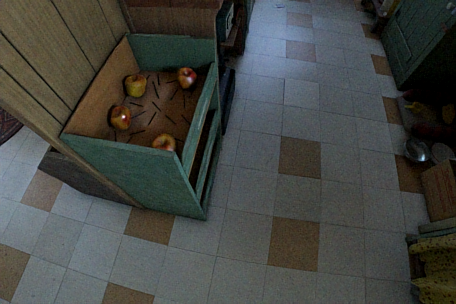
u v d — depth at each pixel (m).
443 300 0.655
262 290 0.912
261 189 1.137
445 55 1.129
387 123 1.308
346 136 1.270
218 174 1.183
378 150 1.219
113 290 0.918
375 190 1.107
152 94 0.736
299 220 1.054
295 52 1.632
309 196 1.109
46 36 0.413
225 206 1.101
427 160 1.177
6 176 1.201
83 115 0.551
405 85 1.389
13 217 1.080
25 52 0.376
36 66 0.406
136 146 0.470
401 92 1.433
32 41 0.386
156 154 0.460
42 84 0.429
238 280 0.936
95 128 0.609
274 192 1.127
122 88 0.710
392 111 1.353
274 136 1.283
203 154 0.833
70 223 1.066
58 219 1.076
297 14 1.899
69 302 0.889
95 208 1.104
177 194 0.709
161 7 0.618
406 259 0.934
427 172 1.079
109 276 0.947
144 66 0.778
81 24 0.499
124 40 0.664
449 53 1.112
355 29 1.792
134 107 0.713
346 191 1.112
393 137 1.256
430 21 1.143
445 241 0.684
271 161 1.209
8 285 0.916
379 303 0.855
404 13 1.402
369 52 1.640
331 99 1.406
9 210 1.099
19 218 1.077
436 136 1.168
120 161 0.541
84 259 0.982
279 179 1.159
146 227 1.057
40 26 0.395
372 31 1.758
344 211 1.063
